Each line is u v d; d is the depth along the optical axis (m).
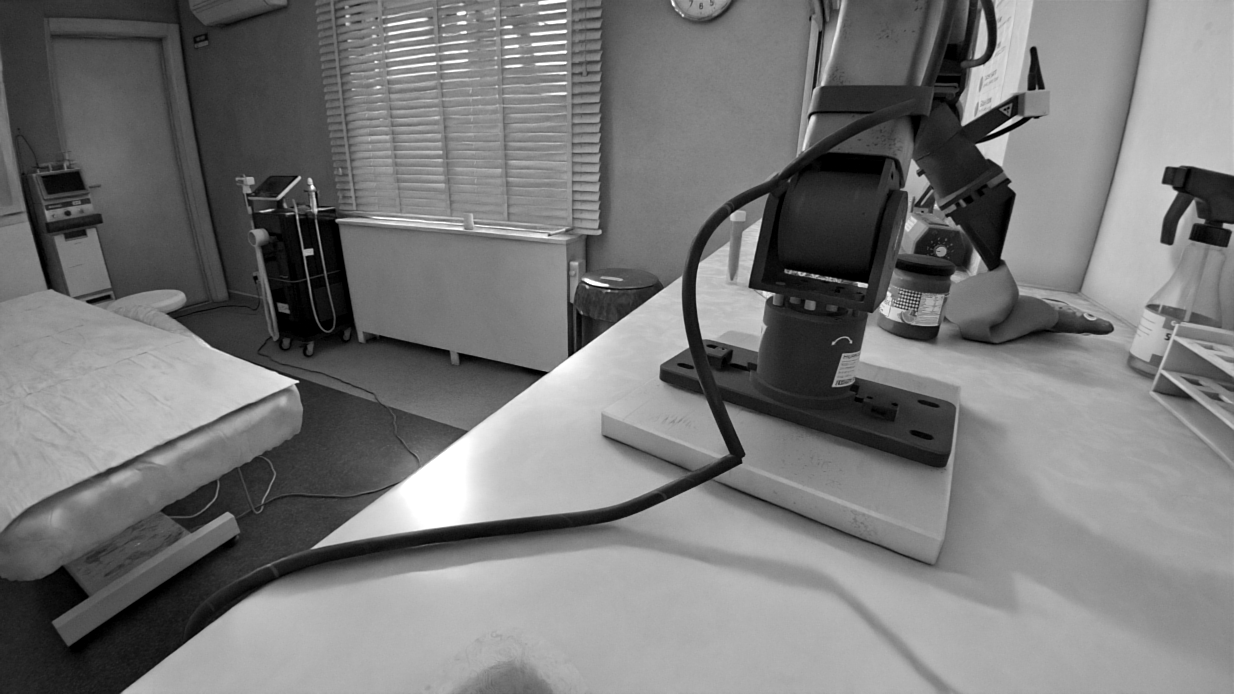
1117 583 0.202
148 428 0.838
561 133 2.242
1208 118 0.450
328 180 2.997
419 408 2.335
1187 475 0.278
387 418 2.238
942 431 0.278
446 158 2.499
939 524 0.219
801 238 0.290
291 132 2.991
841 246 0.277
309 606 0.188
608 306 2.033
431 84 2.399
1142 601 0.191
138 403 0.912
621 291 2.024
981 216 0.548
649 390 0.340
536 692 0.132
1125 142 0.632
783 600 0.202
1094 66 0.627
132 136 3.088
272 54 2.840
